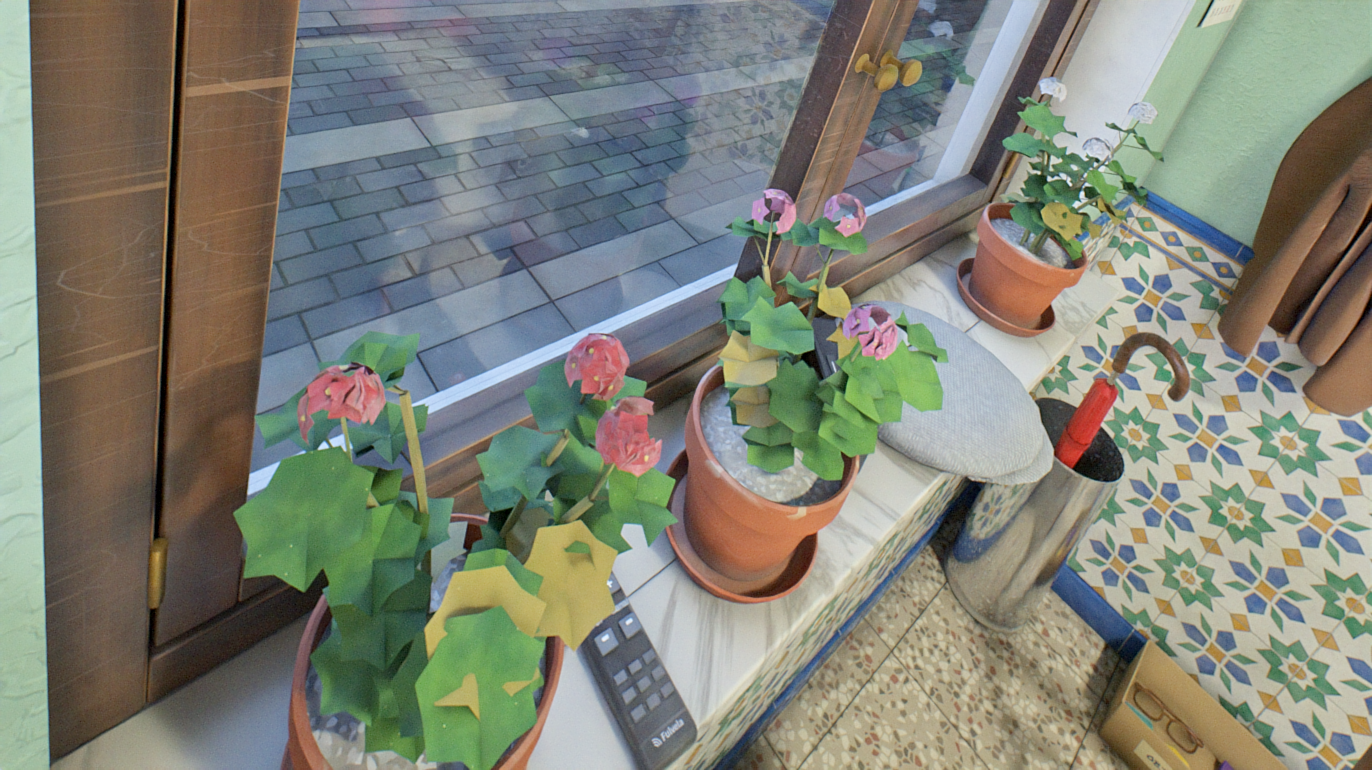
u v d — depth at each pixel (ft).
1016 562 5.119
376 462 1.816
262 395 5.408
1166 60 3.824
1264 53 4.675
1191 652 5.099
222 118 1.126
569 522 1.335
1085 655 5.333
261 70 1.134
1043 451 2.827
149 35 0.999
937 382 1.941
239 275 1.261
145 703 1.535
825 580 2.169
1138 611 5.327
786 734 4.406
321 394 1.097
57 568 1.256
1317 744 4.628
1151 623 5.271
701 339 2.549
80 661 1.372
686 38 13.912
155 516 1.410
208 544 1.473
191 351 1.263
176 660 1.534
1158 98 4.156
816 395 1.798
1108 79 3.961
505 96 10.186
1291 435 4.658
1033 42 3.760
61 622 1.308
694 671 1.867
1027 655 5.219
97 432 1.198
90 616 1.344
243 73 1.118
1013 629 5.306
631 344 2.377
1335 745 4.565
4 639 0.804
